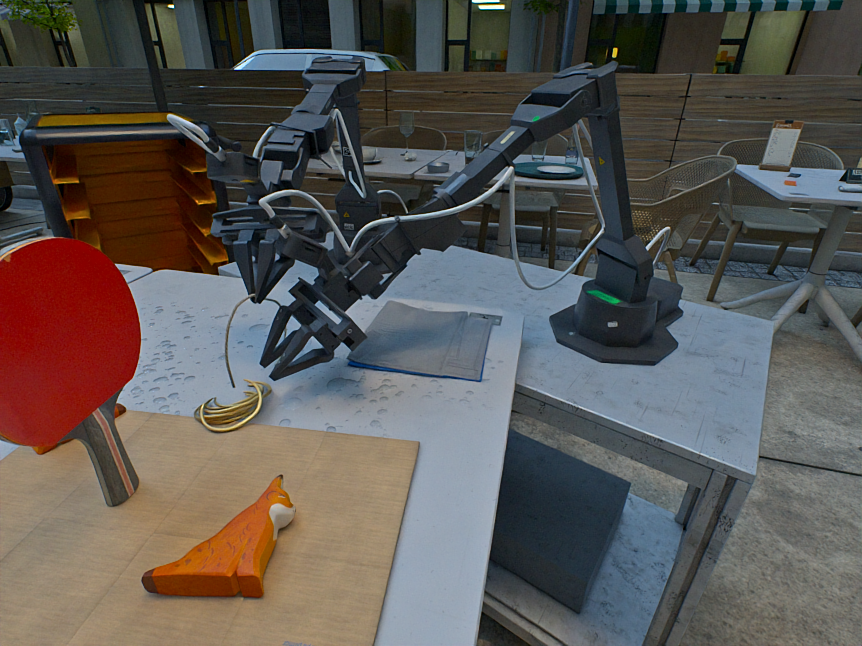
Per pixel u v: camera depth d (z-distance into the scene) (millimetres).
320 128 662
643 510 1154
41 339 339
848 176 1901
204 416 523
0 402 312
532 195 2953
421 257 1175
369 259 1085
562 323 846
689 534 617
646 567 1018
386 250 593
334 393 591
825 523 1304
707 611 1083
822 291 2065
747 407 648
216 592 350
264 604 349
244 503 431
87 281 376
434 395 590
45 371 344
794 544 1243
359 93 3347
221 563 347
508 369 645
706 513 591
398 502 434
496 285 1022
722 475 561
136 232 1871
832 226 1977
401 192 3082
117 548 388
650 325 777
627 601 951
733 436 595
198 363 647
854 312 2520
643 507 1162
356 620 339
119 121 1395
